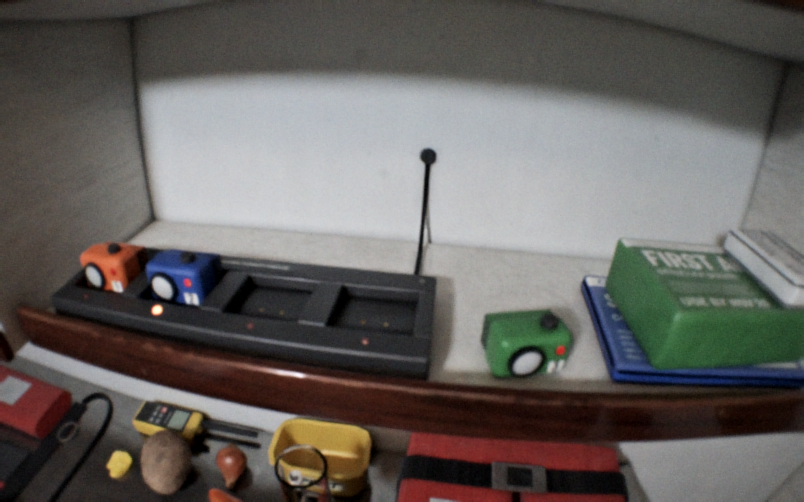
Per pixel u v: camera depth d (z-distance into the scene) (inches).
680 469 25.66
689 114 15.04
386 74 16.01
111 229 16.91
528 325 11.66
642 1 9.11
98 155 15.36
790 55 11.26
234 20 15.38
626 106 15.37
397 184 18.14
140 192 18.84
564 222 18.06
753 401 9.40
